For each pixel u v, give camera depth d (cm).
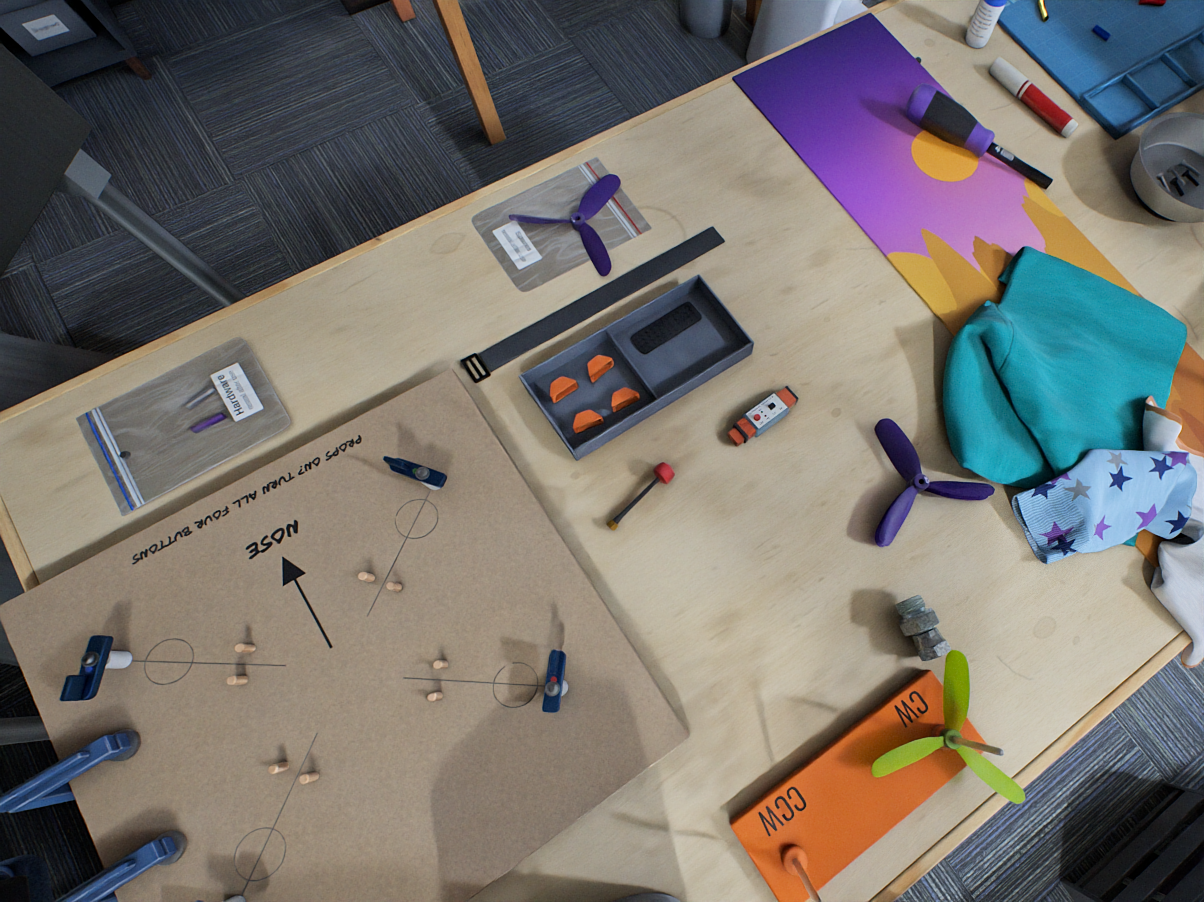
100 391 36.4
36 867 65.7
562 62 158.1
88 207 137.2
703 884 31.4
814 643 35.1
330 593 32.3
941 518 37.8
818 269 42.2
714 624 35.1
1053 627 36.3
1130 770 118.7
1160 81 49.1
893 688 34.7
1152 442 38.1
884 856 32.3
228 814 29.2
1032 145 46.6
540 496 36.4
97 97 145.5
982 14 46.6
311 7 157.5
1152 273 44.0
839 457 38.4
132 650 30.9
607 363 38.0
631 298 40.6
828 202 43.8
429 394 35.8
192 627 31.4
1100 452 36.5
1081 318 41.0
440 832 29.6
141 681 30.6
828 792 32.0
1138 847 107.1
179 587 31.9
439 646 32.0
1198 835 100.9
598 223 42.0
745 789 32.8
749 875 31.6
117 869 26.6
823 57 47.4
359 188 143.4
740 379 39.5
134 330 129.9
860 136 45.5
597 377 38.4
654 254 41.6
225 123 145.9
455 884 29.0
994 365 38.4
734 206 43.2
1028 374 37.3
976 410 38.5
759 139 45.0
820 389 39.7
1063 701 35.2
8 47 138.2
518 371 38.6
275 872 28.7
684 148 44.3
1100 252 44.0
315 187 142.7
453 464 34.7
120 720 30.0
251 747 30.1
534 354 39.0
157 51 150.4
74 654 30.7
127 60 142.9
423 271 40.1
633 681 32.1
